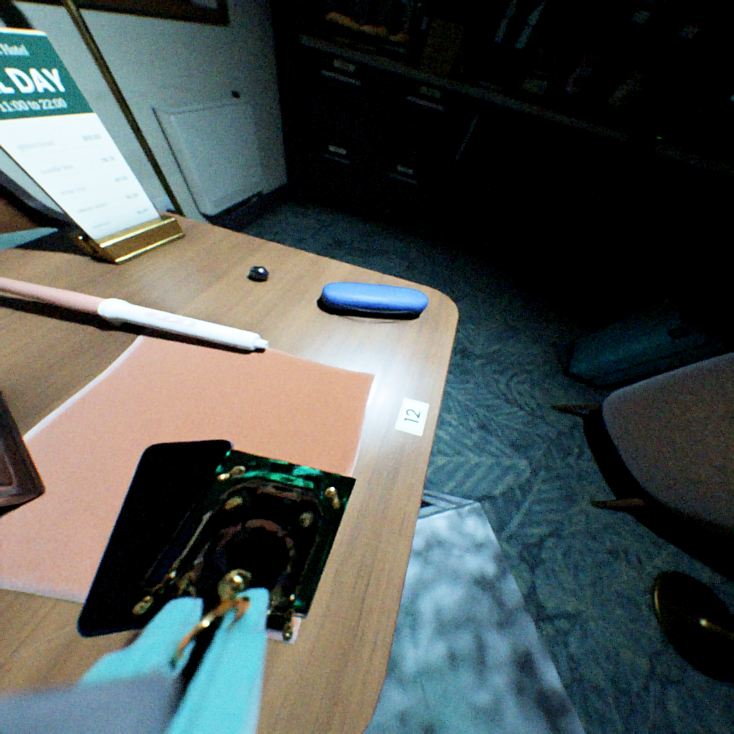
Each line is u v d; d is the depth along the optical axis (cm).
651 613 80.1
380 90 129.5
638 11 97.8
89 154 27.6
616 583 83.2
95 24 69.8
